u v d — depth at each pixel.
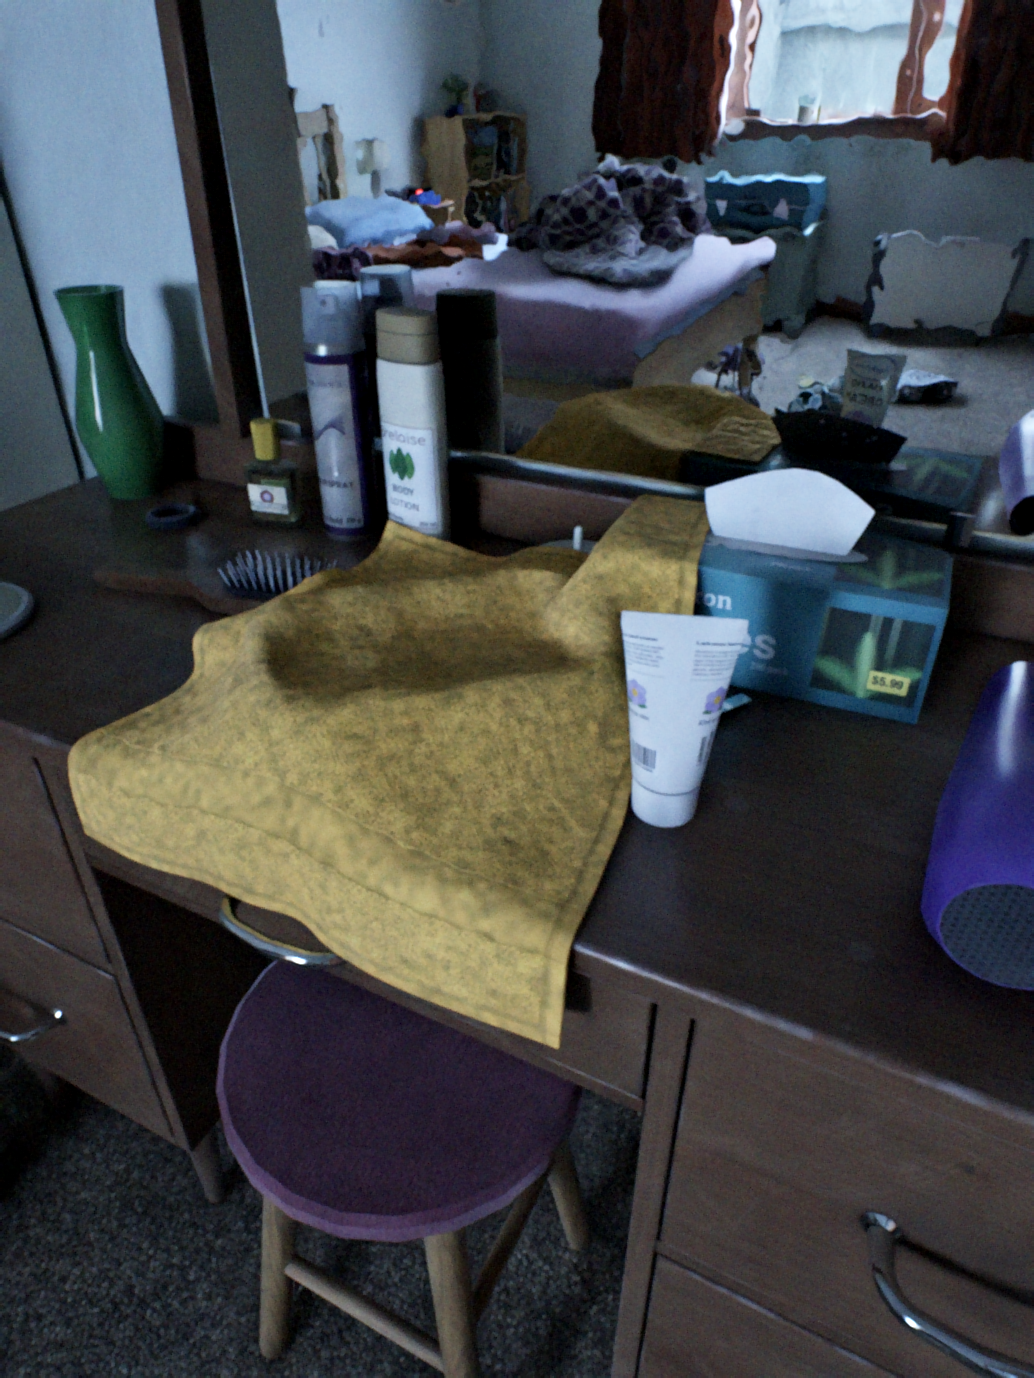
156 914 0.753
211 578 0.749
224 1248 0.997
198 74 0.766
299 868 0.500
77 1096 1.153
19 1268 0.980
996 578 0.664
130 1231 1.012
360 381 0.779
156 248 0.936
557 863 0.474
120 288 0.866
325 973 0.781
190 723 0.555
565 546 0.798
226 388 0.892
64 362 1.082
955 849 0.399
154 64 0.834
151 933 0.753
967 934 0.395
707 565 0.597
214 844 0.528
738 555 0.611
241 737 0.518
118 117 0.880
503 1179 0.629
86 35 0.852
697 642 0.454
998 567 0.660
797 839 0.496
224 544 0.844
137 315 0.992
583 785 0.523
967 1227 0.423
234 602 0.718
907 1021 0.396
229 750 0.519
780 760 0.556
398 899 0.469
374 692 0.523
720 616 0.607
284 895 0.520
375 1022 0.738
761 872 0.474
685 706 0.466
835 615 0.573
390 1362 0.904
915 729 0.584
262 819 0.506
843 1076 0.394
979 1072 0.374
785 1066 0.427
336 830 0.486
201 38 0.760
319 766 0.498
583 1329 0.928
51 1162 1.080
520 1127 0.661
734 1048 0.438
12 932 0.808
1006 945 0.389
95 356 0.873
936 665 0.651
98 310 0.851
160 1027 0.793
